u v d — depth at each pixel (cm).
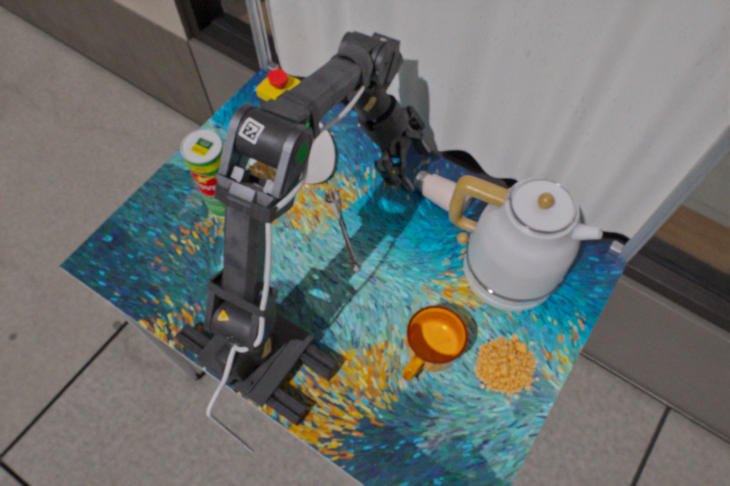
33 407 169.4
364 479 88.4
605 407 169.1
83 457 163.1
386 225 108.7
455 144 115.3
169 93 211.5
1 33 238.3
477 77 98.8
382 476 88.5
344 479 160.3
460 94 102.6
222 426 98.4
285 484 159.7
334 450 90.3
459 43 92.7
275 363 92.8
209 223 108.9
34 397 170.7
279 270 104.4
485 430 91.6
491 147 107.8
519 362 94.0
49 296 185.4
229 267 74.0
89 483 160.0
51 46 235.1
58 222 197.7
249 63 166.7
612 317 152.2
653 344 150.5
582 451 163.6
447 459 89.6
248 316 80.3
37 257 191.7
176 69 192.6
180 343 97.8
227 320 80.3
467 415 92.7
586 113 89.5
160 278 103.7
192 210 110.2
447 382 95.1
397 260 105.3
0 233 195.8
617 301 145.3
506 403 93.5
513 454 90.0
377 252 106.0
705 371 145.9
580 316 100.3
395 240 107.2
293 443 164.6
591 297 101.9
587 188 100.6
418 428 91.7
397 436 91.2
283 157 65.1
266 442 164.8
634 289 137.5
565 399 170.2
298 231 108.1
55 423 167.3
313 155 115.3
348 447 90.5
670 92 77.3
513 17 84.6
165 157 210.1
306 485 159.6
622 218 103.6
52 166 208.3
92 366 175.0
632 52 77.9
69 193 203.1
